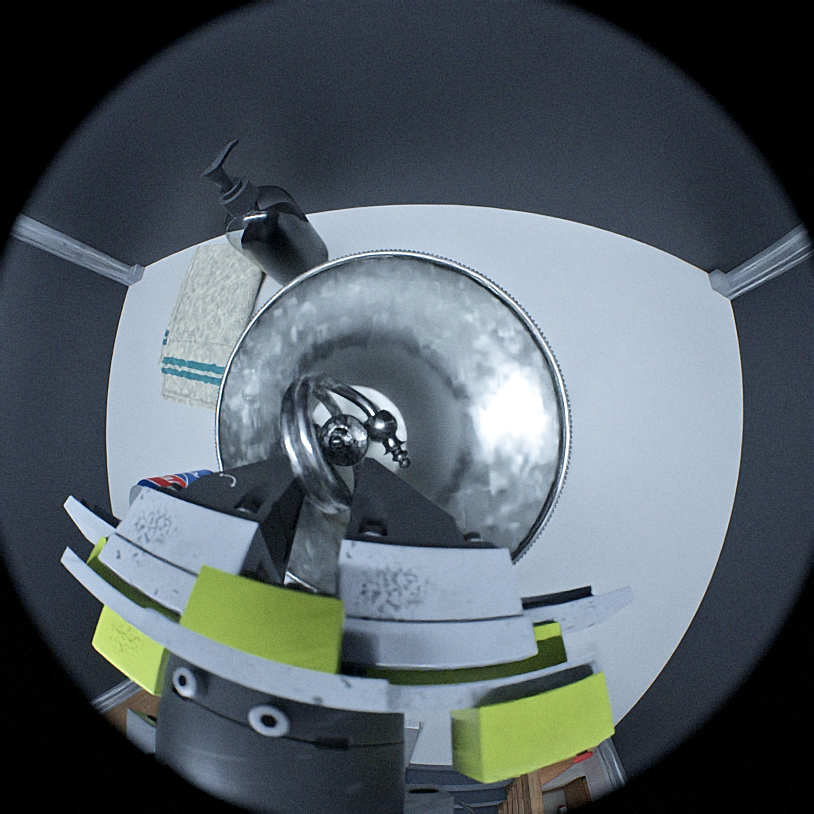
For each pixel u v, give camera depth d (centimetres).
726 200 9.5
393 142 19.0
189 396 30.4
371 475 11.1
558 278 26.6
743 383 21.6
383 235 29.1
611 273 25.8
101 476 32.5
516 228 27.4
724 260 18.3
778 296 10.6
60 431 22.4
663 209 17.6
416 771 83.0
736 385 22.2
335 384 13.5
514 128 15.3
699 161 8.0
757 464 17.2
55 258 14.0
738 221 10.5
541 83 9.4
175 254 34.0
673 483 23.6
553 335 26.5
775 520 10.6
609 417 25.3
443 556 6.5
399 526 7.8
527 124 14.4
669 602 22.0
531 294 26.9
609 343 25.6
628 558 23.9
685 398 23.9
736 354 22.3
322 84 11.2
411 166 22.4
